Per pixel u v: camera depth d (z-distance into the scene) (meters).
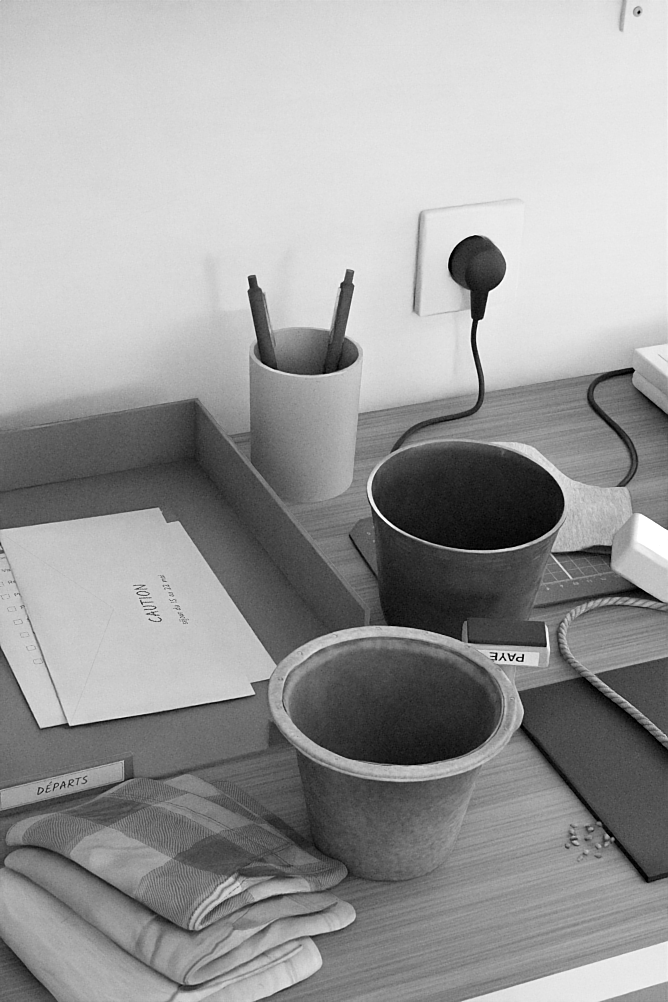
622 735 1.114
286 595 1.226
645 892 1.006
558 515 1.151
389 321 1.440
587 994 1.086
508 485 1.197
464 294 1.441
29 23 1.219
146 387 1.383
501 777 1.083
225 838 0.985
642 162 1.461
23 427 1.307
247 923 0.938
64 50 1.237
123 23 1.244
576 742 1.107
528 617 1.173
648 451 1.416
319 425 1.303
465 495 1.210
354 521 1.315
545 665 1.080
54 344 1.337
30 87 1.240
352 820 0.978
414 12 1.323
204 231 1.341
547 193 1.440
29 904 0.954
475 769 0.980
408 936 0.971
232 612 1.204
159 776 1.068
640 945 1.002
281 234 1.367
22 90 1.239
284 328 1.345
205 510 1.312
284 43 1.296
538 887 1.006
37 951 0.929
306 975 0.938
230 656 1.160
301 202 1.360
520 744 1.110
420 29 1.331
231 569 1.249
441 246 1.412
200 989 0.905
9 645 1.164
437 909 0.989
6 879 0.970
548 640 1.085
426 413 1.454
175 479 1.346
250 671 1.150
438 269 1.421
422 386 1.481
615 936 0.990
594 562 1.276
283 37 1.293
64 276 1.315
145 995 0.899
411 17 1.324
